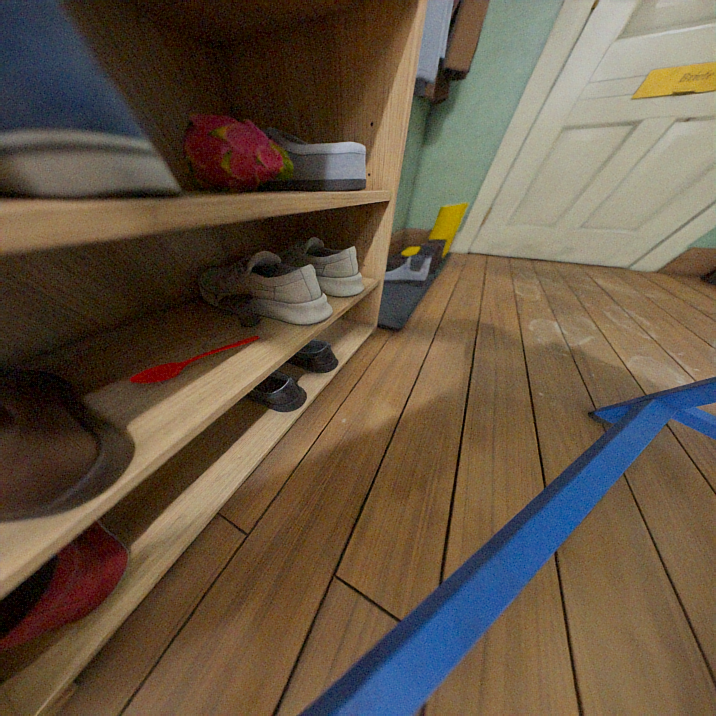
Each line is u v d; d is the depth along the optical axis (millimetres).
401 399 466
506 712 189
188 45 266
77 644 195
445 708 191
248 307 294
